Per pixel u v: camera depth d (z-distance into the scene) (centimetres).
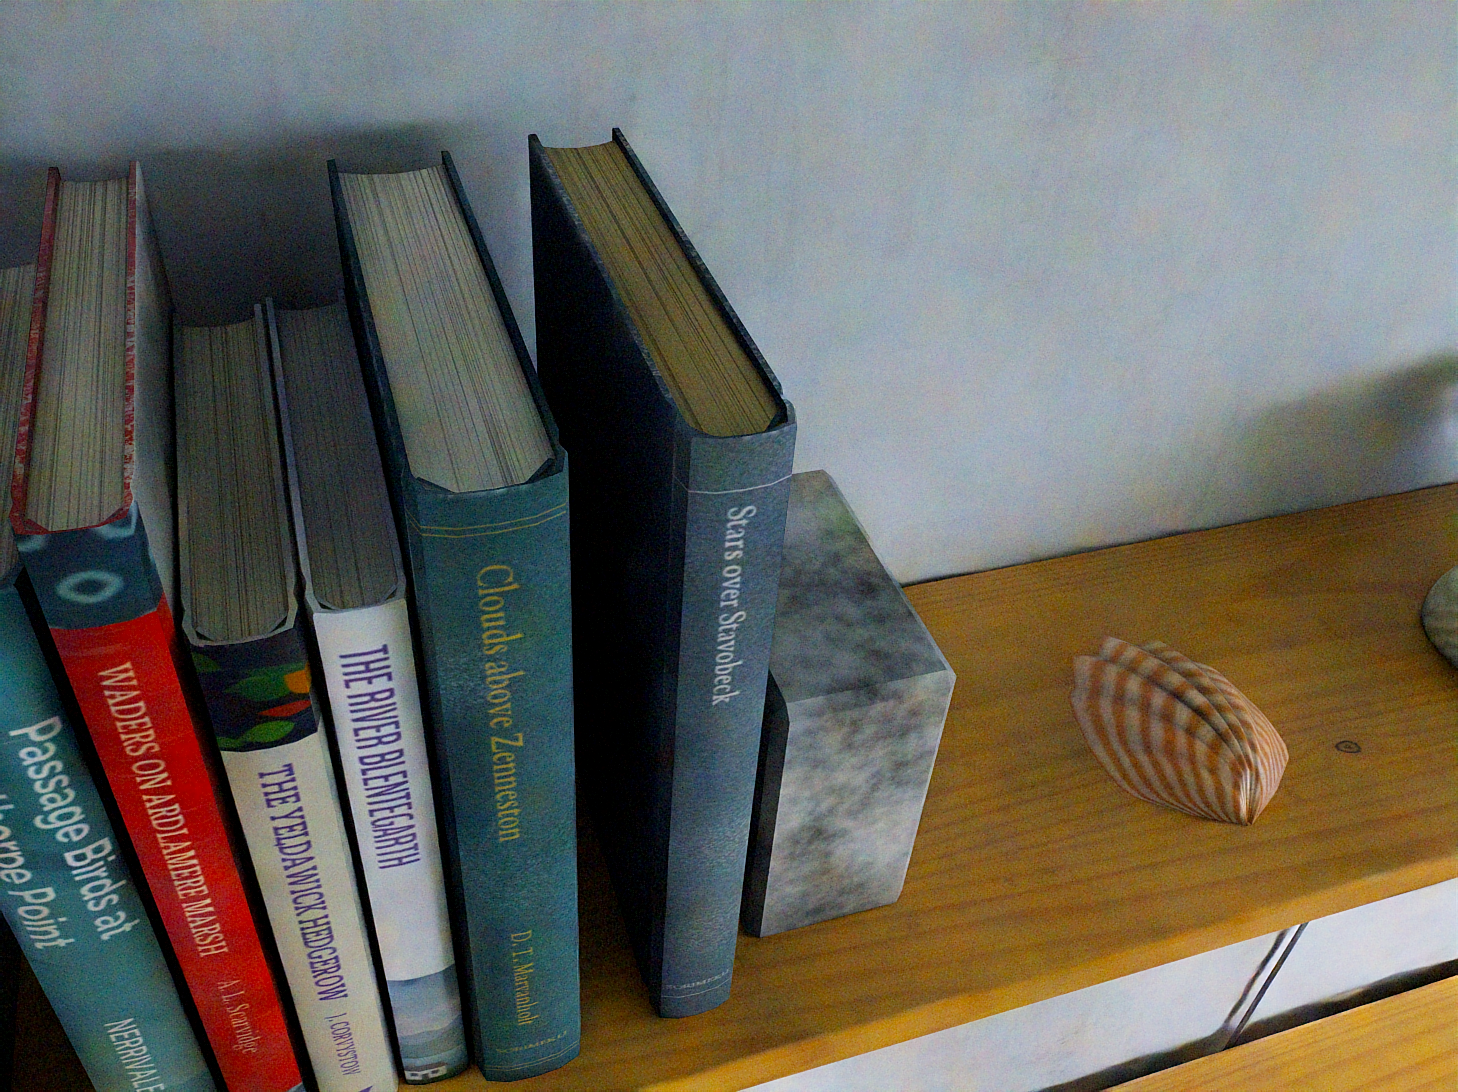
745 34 40.9
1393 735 54.9
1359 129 51.6
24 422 26.2
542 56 39.3
